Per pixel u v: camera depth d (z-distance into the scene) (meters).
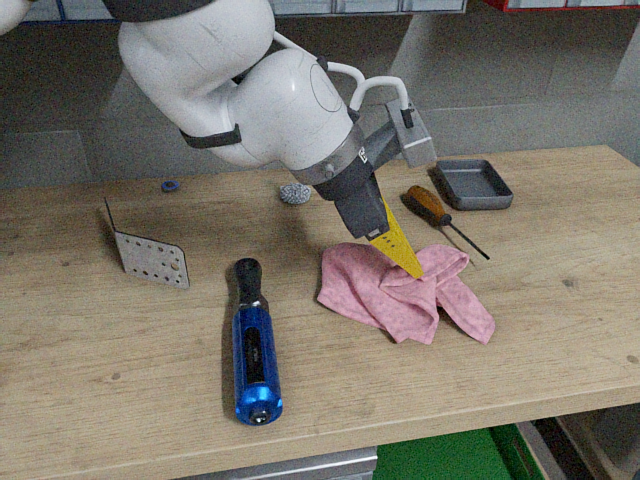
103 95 0.727
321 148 0.427
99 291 0.598
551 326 0.564
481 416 0.485
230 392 0.487
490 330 0.551
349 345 0.537
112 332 0.547
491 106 0.854
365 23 0.733
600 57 0.835
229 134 0.424
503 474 1.171
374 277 0.594
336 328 0.557
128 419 0.462
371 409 0.474
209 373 0.505
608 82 0.867
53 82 0.704
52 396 0.480
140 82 0.388
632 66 0.856
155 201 0.759
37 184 0.790
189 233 0.695
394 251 0.520
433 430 0.485
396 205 0.760
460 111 0.848
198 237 0.688
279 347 0.533
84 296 0.591
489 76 0.819
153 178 0.814
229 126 0.433
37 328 0.550
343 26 0.730
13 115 0.721
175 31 0.341
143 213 0.732
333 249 0.612
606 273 0.640
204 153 0.810
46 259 0.645
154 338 0.541
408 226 0.717
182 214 0.732
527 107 0.867
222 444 0.443
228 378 0.500
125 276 0.621
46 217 0.720
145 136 0.775
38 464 0.426
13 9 0.302
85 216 0.724
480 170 0.841
